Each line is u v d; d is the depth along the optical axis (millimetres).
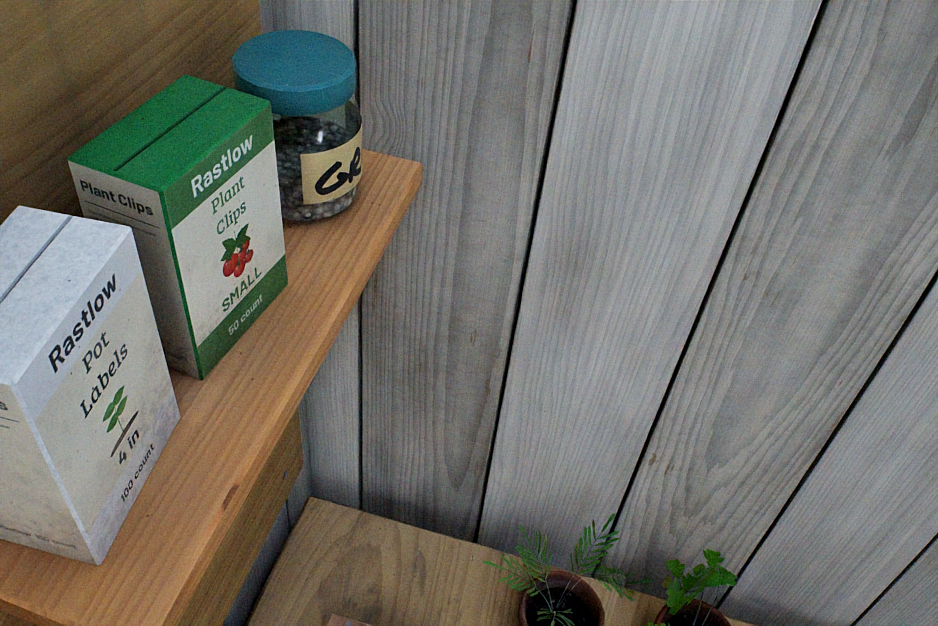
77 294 256
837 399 644
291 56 420
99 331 273
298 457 794
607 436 747
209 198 329
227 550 664
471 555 823
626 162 549
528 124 549
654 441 735
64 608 291
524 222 606
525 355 703
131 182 301
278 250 401
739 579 848
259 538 739
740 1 460
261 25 530
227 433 355
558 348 686
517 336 690
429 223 630
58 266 264
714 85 498
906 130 484
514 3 496
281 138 464
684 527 810
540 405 742
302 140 465
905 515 715
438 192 608
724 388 668
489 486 851
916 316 572
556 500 836
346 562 804
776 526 772
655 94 512
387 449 854
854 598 819
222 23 446
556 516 856
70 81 334
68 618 289
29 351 237
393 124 577
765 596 856
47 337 243
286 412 375
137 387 310
